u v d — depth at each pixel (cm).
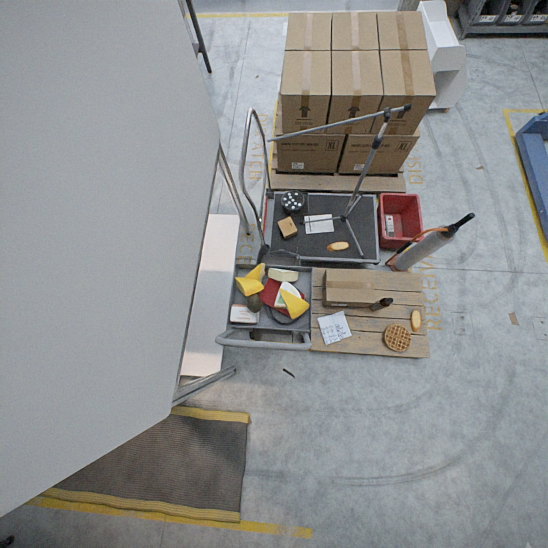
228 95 232.8
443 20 191.6
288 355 156.9
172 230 64.9
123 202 46.1
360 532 127.9
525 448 136.2
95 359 41.3
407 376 150.1
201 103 79.5
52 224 32.9
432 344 155.3
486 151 200.0
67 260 35.3
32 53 29.5
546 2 227.0
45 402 33.1
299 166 180.6
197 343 138.9
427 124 211.5
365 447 139.5
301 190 195.8
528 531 125.2
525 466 133.6
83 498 136.4
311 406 147.2
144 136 51.3
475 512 128.4
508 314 159.1
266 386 151.7
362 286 138.1
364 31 143.3
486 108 214.3
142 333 54.0
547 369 148.1
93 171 39.0
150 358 57.6
